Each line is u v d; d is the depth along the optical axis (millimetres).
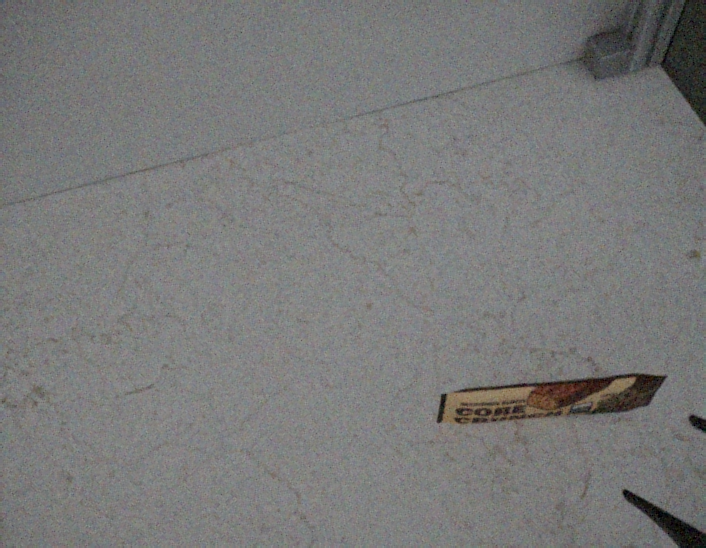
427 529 730
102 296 857
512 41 958
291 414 787
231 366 814
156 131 900
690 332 825
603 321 833
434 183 925
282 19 833
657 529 727
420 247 881
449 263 871
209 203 915
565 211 902
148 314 845
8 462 767
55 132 858
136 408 793
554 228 891
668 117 969
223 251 883
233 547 725
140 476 758
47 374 812
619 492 744
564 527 729
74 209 914
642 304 842
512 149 948
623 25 986
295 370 810
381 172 934
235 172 937
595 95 988
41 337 833
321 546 724
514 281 858
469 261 871
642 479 750
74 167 905
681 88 1669
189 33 812
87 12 759
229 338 829
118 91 841
